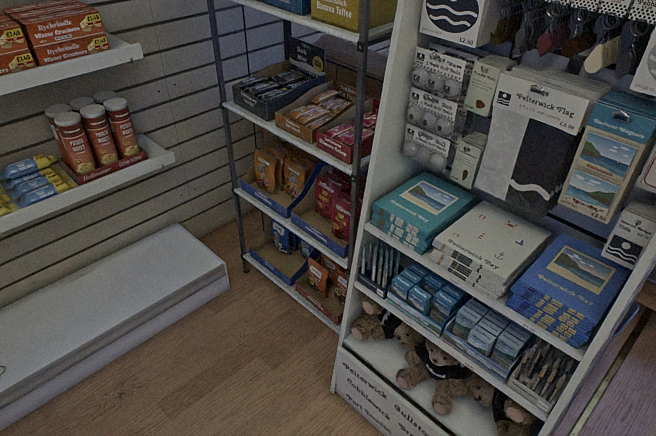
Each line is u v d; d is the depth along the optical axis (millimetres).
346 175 1731
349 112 1494
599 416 1697
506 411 1222
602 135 921
